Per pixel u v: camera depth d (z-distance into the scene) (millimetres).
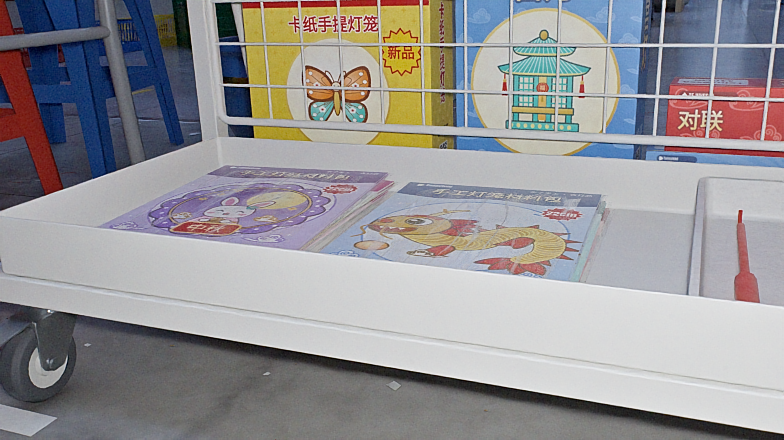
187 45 4371
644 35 796
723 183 736
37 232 638
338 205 747
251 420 667
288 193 794
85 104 1469
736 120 770
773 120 756
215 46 929
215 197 788
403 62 873
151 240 594
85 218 757
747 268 584
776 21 701
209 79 940
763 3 7053
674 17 5573
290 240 652
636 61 779
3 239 656
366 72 893
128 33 4538
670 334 461
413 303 522
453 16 2233
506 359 504
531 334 496
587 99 811
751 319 441
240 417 672
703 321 451
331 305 548
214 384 728
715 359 456
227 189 817
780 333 437
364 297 536
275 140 923
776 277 597
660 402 473
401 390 707
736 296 536
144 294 615
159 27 4652
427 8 845
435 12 865
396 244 652
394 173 876
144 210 751
